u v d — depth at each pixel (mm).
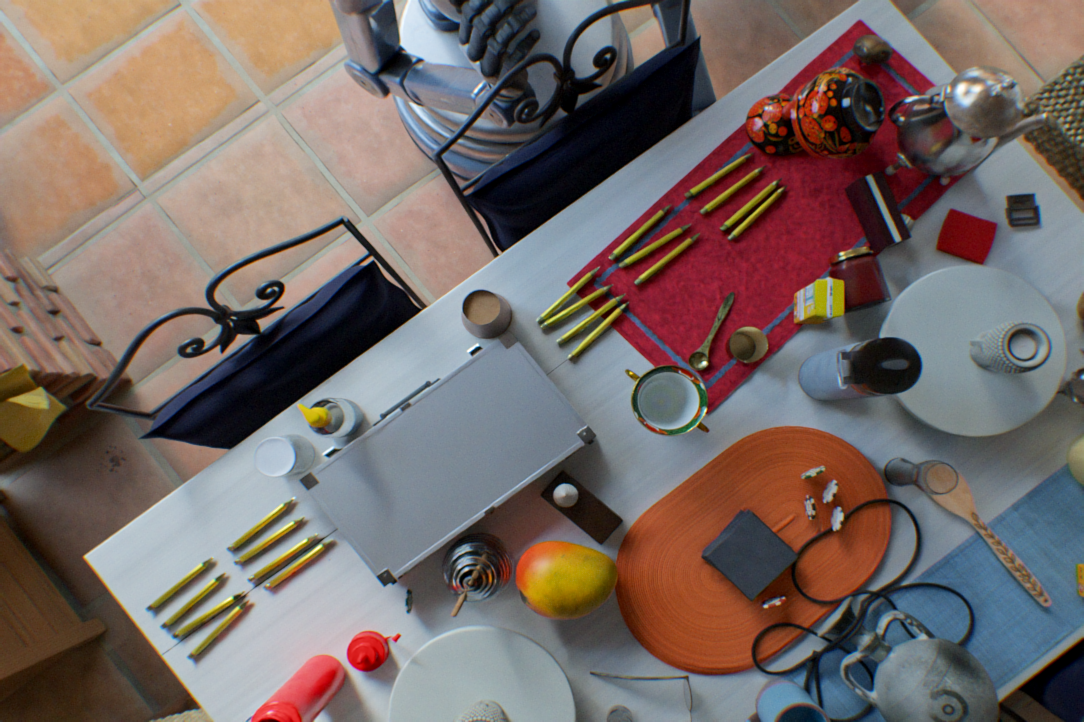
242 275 1965
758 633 1128
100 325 1957
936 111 1040
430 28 1718
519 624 1147
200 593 1141
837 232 1183
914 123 1078
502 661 1083
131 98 1998
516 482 1098
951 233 1176
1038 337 1020
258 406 1185
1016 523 1154
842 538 1143
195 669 1144
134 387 1947
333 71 2003
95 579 1913
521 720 1077
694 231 1184
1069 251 1184
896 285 1181
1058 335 1113
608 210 1190
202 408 1128
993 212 1189
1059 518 1155
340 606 1150
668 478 1162
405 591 1151
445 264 1966
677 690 1140
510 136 1714
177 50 2007
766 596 1137
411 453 1101
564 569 1048
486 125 1702
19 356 1565
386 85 1534
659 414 1136
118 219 1978
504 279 1183
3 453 1837
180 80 2001
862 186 1134
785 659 1143
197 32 2010
